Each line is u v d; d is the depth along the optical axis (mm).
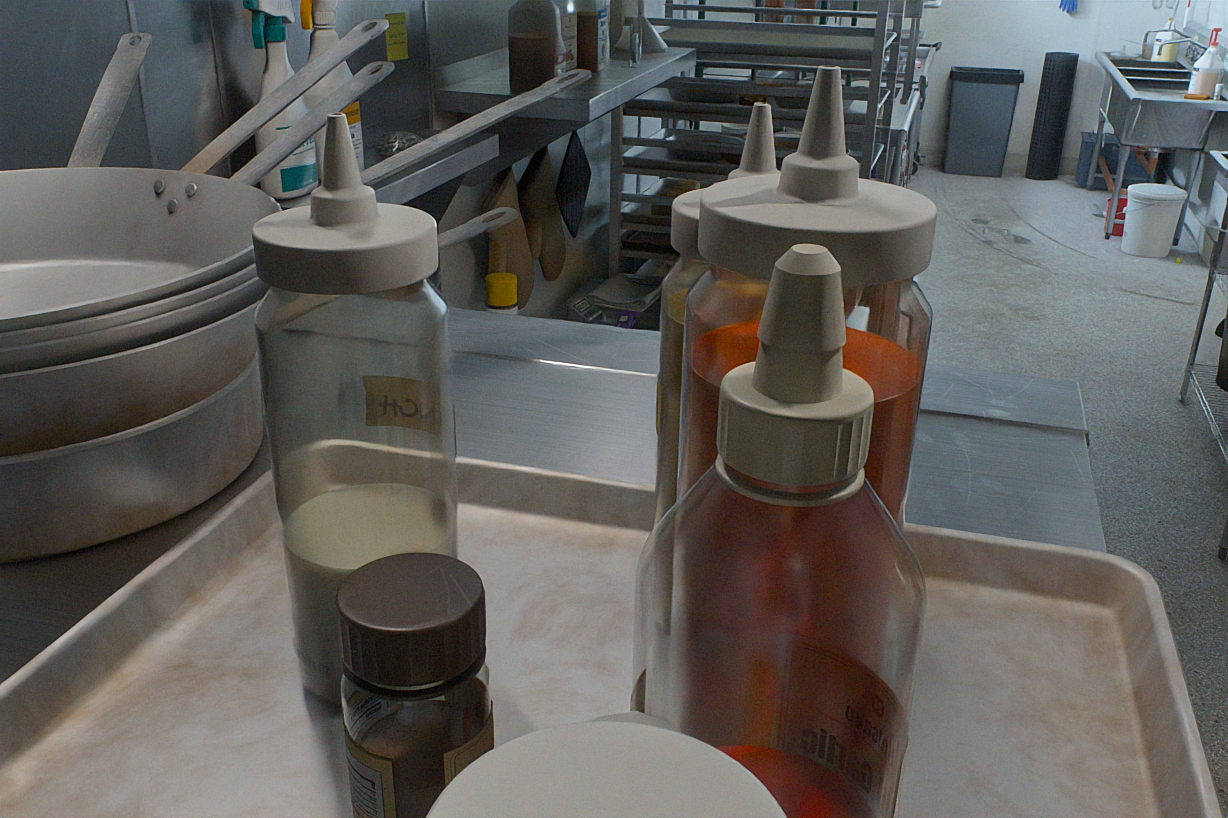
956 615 541
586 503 613
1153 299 5880
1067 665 506
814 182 340
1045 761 449
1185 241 6926
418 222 422
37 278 726
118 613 499
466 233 816
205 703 473
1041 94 8228
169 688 482
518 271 2430
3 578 563
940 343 5237
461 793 168
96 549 589
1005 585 559
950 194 7970
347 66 1653
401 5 1933
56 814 415
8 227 746
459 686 347
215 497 642
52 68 1210
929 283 6072
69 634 476
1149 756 449
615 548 592
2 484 552
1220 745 2737
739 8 3194
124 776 434
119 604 501
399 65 1955
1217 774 2645
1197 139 6555
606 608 542
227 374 621
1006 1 8251
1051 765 447
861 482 274
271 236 402
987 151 8431
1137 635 510
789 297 256
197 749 448
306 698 477
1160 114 6560
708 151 3068
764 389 266
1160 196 6405
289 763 441
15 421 531
